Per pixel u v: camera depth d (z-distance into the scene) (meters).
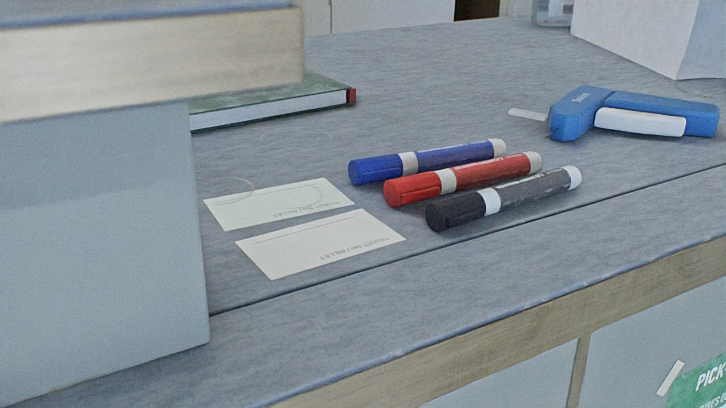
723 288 0.547
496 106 0.654
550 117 0.569
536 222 0.425
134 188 0.259
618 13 0.866
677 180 0.490
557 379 0.469
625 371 0.515
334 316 0.328
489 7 2.538
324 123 0.599
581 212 0.439
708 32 0.806
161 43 0.163
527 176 0.493
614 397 0.522
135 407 0.269
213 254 0.382
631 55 0.841
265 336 0.313
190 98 0.174
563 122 0.553
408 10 2.439
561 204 0.450
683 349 0.552
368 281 0.358
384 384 0.303
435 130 0.586
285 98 0.606
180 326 0.294
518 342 0.345
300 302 0.339
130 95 0.164
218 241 0.396
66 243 0.254
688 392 0.588
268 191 0.462
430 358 0.313
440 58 0.839
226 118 0.585
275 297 0.346
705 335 0.563
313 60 0.820
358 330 0.318
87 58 0.155
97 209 0.255
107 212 0.258
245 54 0.175
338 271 0.367
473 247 0.394
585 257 0.385
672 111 0.577
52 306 0.260
